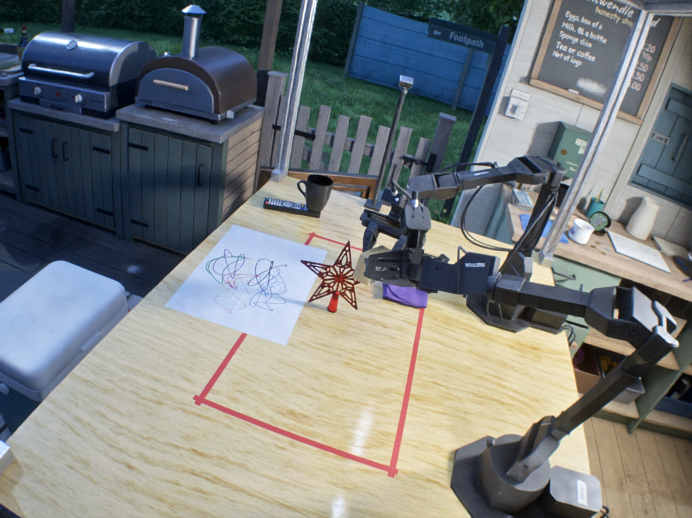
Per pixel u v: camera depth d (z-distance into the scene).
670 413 2.119
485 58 8.496
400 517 0.705
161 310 1.006
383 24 8.776
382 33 8.858
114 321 1.089
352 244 1.406
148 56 2.451
